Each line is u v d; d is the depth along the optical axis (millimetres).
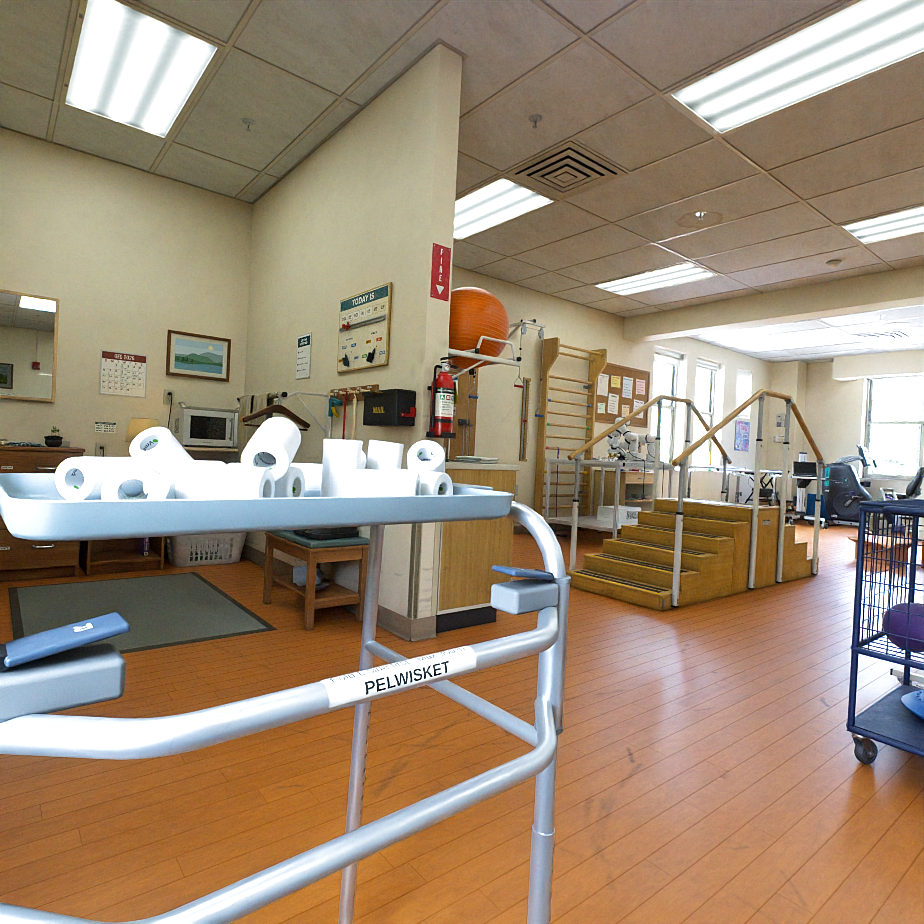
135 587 3519
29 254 3851
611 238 5108
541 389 6873
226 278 4640
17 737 314
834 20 2508
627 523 6399
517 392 6704
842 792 1660
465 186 4249
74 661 346
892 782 1727
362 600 3055
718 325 6875
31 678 325
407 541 2846
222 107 3396
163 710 1956
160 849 1294
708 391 9796
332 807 1475
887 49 2664
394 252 3024
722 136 3433
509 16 2582
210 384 4596
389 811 1470
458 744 1825
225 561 4345
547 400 6828
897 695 2082
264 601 3310
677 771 1729
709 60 2800
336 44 2817
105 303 4131
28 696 324
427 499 566
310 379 3778
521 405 6752
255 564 4374
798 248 5127
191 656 2455
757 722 2088
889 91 2962
